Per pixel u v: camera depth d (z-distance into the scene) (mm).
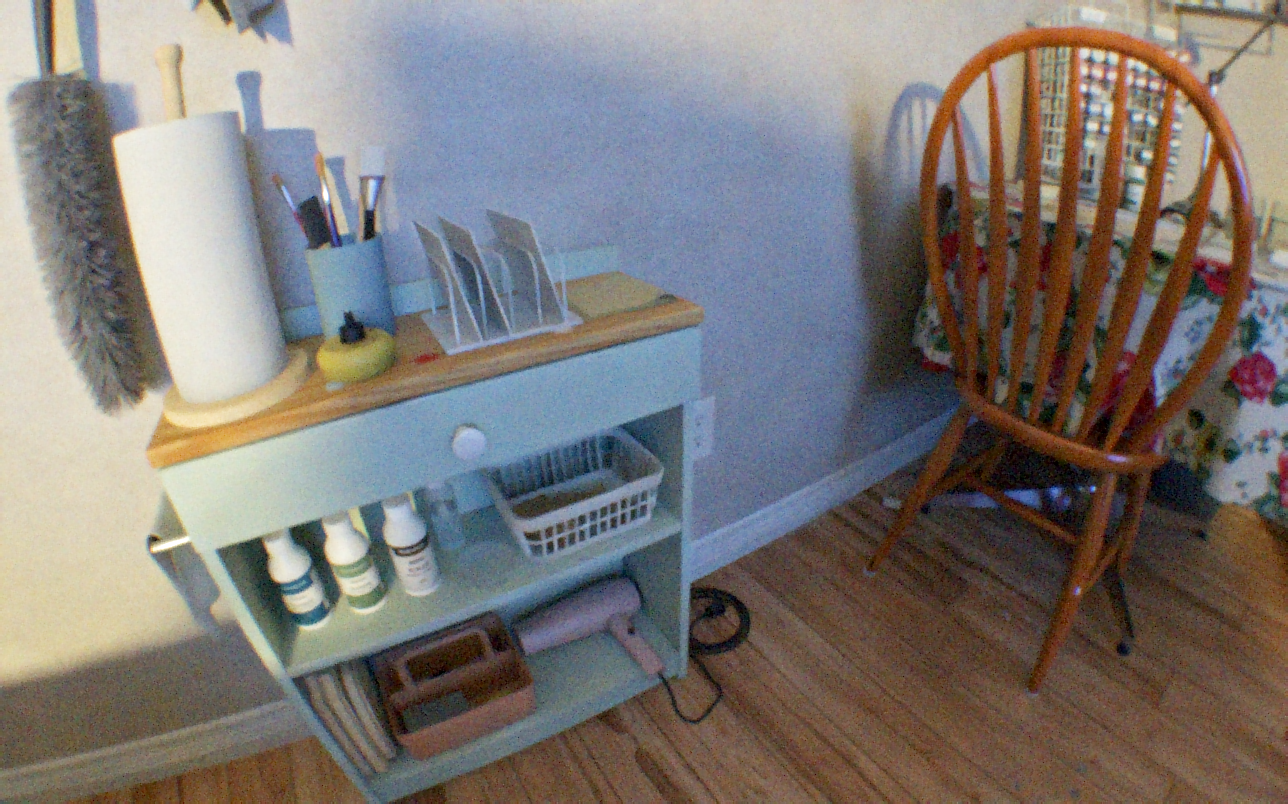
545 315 585
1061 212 612
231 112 365
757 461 1103
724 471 1060
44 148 313
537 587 655
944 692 823
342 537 558
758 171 851
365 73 526
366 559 577
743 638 971
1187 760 579
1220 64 919
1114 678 767
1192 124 1043
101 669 543
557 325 559
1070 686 778
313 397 439
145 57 394
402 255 624
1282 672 642
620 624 873
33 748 488
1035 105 582
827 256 1003
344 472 461
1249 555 939
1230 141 389
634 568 938
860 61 881
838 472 1279
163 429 389
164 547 396
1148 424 616
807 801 683
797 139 869
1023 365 815
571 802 699
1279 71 787
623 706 856
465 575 659
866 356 1180
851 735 776
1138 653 800
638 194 759
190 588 447
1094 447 689
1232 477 538
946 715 781
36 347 416
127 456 510
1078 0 1191
